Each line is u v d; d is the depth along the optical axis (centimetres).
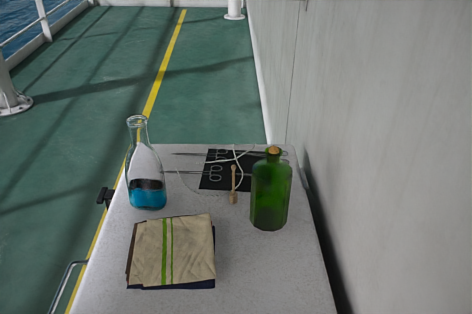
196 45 371.7
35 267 151.3
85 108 261.3
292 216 90.6
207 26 424.5
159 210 91.5
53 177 198.5
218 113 258.8
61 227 169.4
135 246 80.5
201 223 84.5
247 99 277.1
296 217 90.3
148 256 77.7
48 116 251.2
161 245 80.2
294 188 99.2
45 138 229.2
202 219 85.1
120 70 317.1
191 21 439.6
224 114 257.8
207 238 81.1
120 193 96.3
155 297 71.9
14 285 144.3
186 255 78.2
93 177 199.1
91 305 70.3
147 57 342.8
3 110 254.0
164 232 83.2
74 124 243.3
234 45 373.7
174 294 72.5
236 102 272.8
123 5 491.4
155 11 472.9
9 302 138.4
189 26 423.3
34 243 161.5
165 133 236.3
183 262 76.7
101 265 77.8
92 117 251.2
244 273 76.8
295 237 85.1
